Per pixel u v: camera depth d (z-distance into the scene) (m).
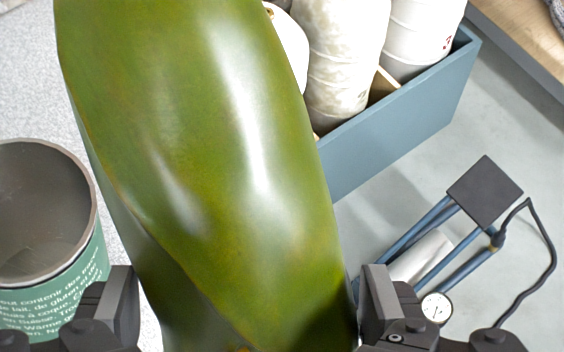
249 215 0.214
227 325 0.221
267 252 0.217
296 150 0.224
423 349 0.197
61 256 0.481
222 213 0.211
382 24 1.201
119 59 0.206
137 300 0.245
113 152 0.213
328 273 0.233
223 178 0.211
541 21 1.685
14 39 0.565
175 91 0.206
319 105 1.343
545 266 1.507
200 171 0.209
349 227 1.517
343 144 1.366
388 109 1.387
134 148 0.210
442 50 1.414
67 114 0.537
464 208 1.372
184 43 0.206
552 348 1.424
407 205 1.551
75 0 0.211
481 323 1.439
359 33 1.187
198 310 0.223
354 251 1.493
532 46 1.647
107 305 0.218
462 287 1.473
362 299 0.245
